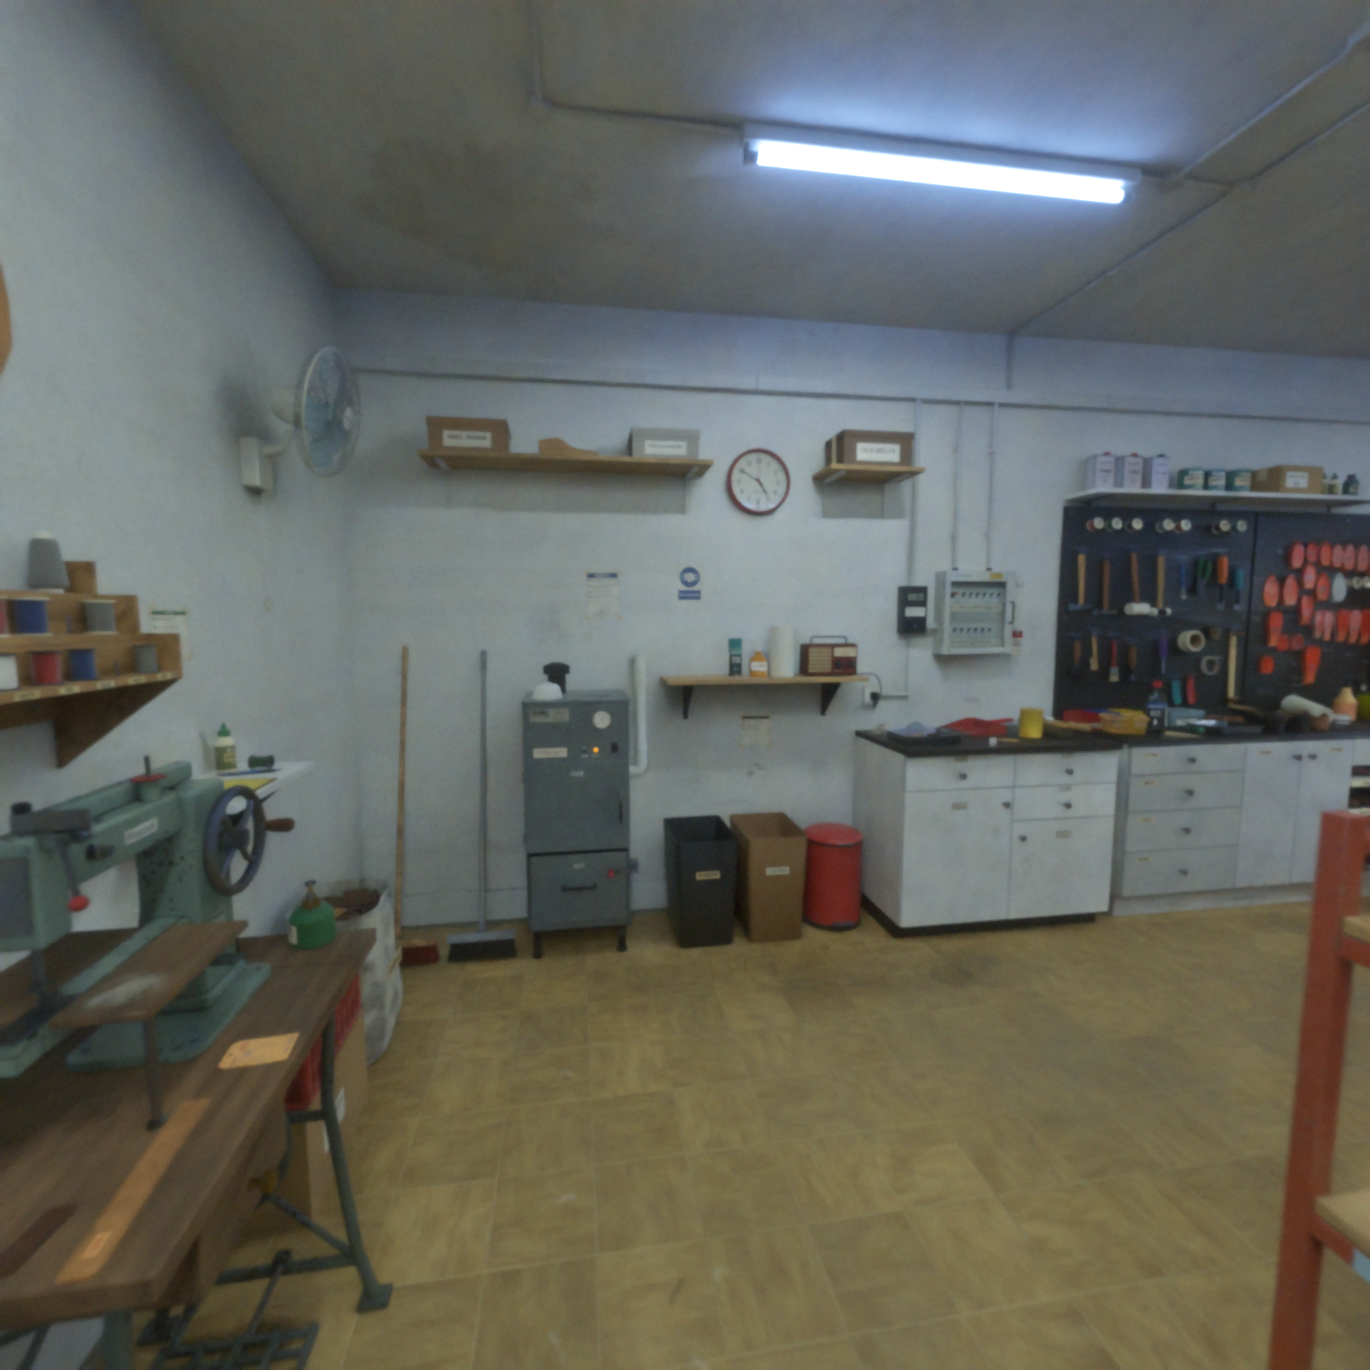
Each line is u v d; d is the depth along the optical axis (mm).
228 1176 757
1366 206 2169
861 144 1845
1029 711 2966
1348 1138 1754
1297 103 1733
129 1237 663
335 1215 1535
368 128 1813
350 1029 1800
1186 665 3437
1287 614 3504
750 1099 1902
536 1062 2064
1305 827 3106
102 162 1348
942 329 3083
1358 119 1790
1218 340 3214
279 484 2142
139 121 1468
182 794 1002
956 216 2217
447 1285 1373
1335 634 3556
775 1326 1292
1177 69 1625
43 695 904
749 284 2664
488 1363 1229
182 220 1626
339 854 2625
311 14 1471
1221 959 2675
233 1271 1292
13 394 1121
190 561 1634
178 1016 1009
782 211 2187
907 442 2885
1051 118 1783
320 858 2429
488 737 2947
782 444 3025
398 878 2664
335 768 2598
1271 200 2136
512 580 2898
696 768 3111
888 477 3011
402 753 2754
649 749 3067
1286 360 3389
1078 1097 1907
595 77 1644
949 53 1577
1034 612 3305
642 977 2552
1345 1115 1835
